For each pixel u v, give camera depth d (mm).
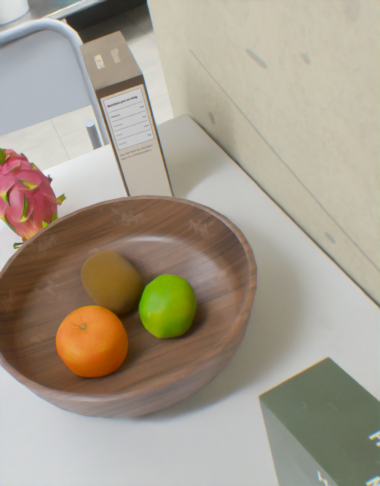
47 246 614
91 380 517
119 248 619
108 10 3272
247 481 424
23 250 599
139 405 439
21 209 683
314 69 457
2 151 714
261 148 626
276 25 489
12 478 486
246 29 548
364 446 291
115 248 621
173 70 837
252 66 566
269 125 582
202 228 563
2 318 555
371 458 286
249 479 425
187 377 425
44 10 2723
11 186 688
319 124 483
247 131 646
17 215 686
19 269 595
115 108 606
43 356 546
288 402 320
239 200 654
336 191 501
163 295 510
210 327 513
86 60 658
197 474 439
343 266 546
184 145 771
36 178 697
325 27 421
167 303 506
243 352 504
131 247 615
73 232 620
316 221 564
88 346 498
